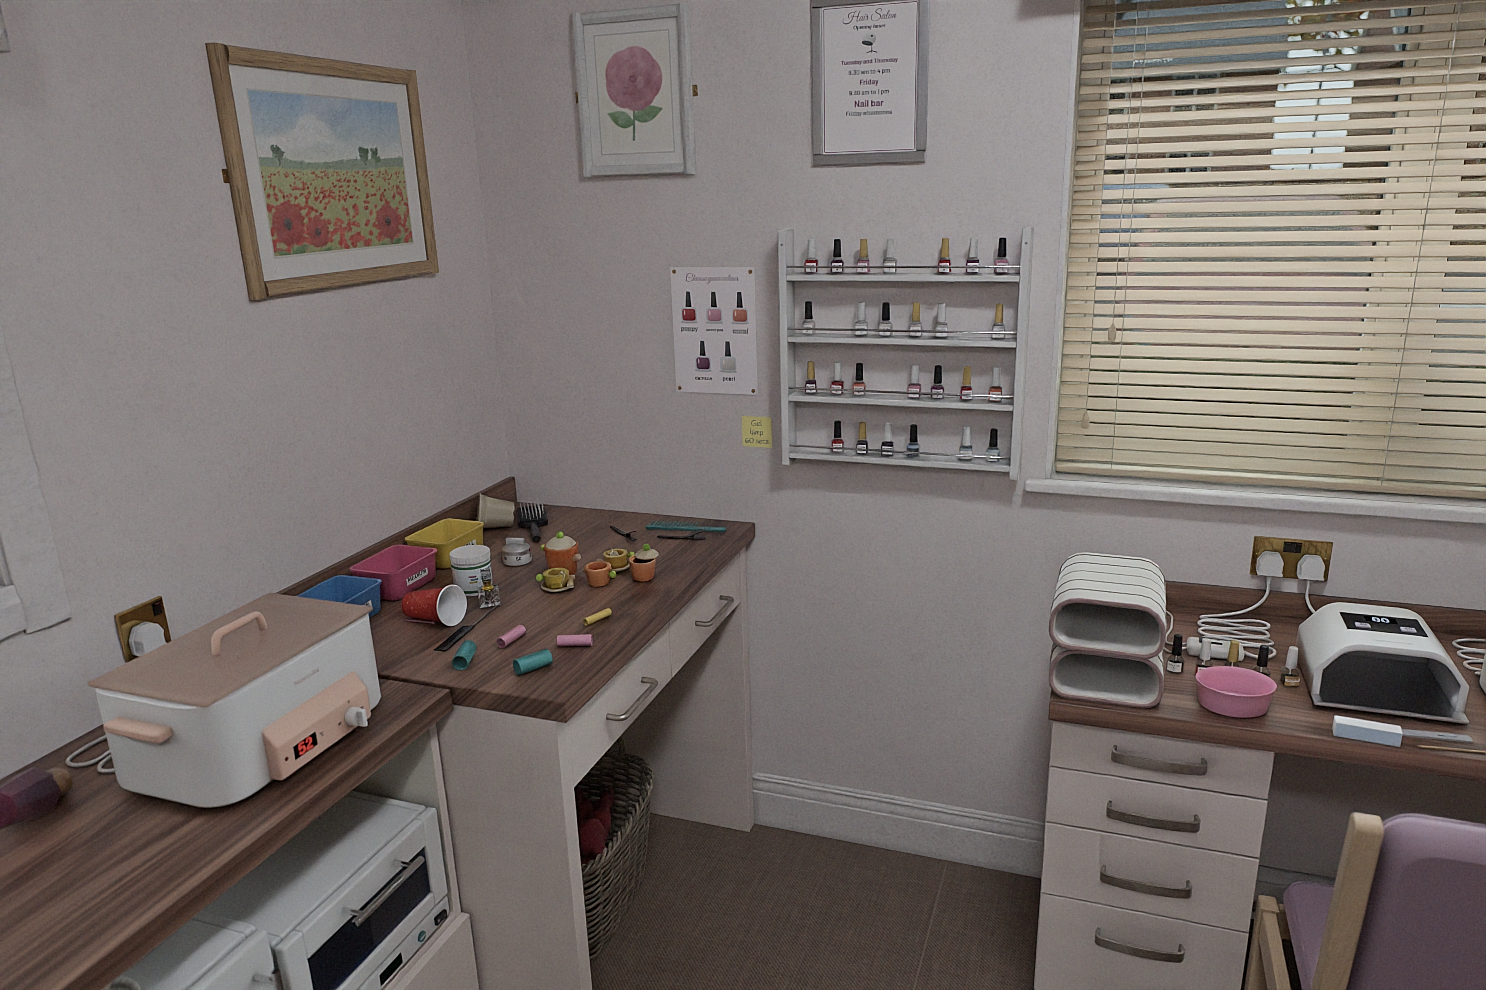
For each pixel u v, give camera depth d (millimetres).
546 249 2485
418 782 1783
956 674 2446
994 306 2168
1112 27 1976
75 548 1577
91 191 1559
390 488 2266
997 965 2237
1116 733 1825
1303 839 2238
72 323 1546
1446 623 2032
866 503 2396
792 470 2435
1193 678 1886
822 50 2129
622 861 2321
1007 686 2410
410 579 2115
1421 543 2023
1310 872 2255
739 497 2504
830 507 2430
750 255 2316
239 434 1859
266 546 1940
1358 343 1998
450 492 2476
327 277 2013
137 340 1651
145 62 1628
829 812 2663
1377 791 2155
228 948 1376
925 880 2513
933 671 2464
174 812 1398
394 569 2222
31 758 1536
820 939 2328
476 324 2525
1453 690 1738
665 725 2709
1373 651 1737
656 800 2794
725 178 2284
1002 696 2422
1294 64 1896
